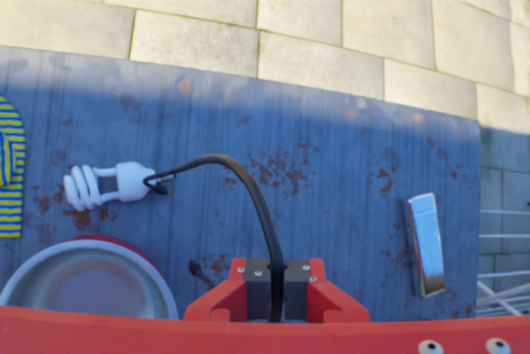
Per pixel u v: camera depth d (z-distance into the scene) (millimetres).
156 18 1253
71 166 435
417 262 560
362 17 1525
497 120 1748
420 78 1600
